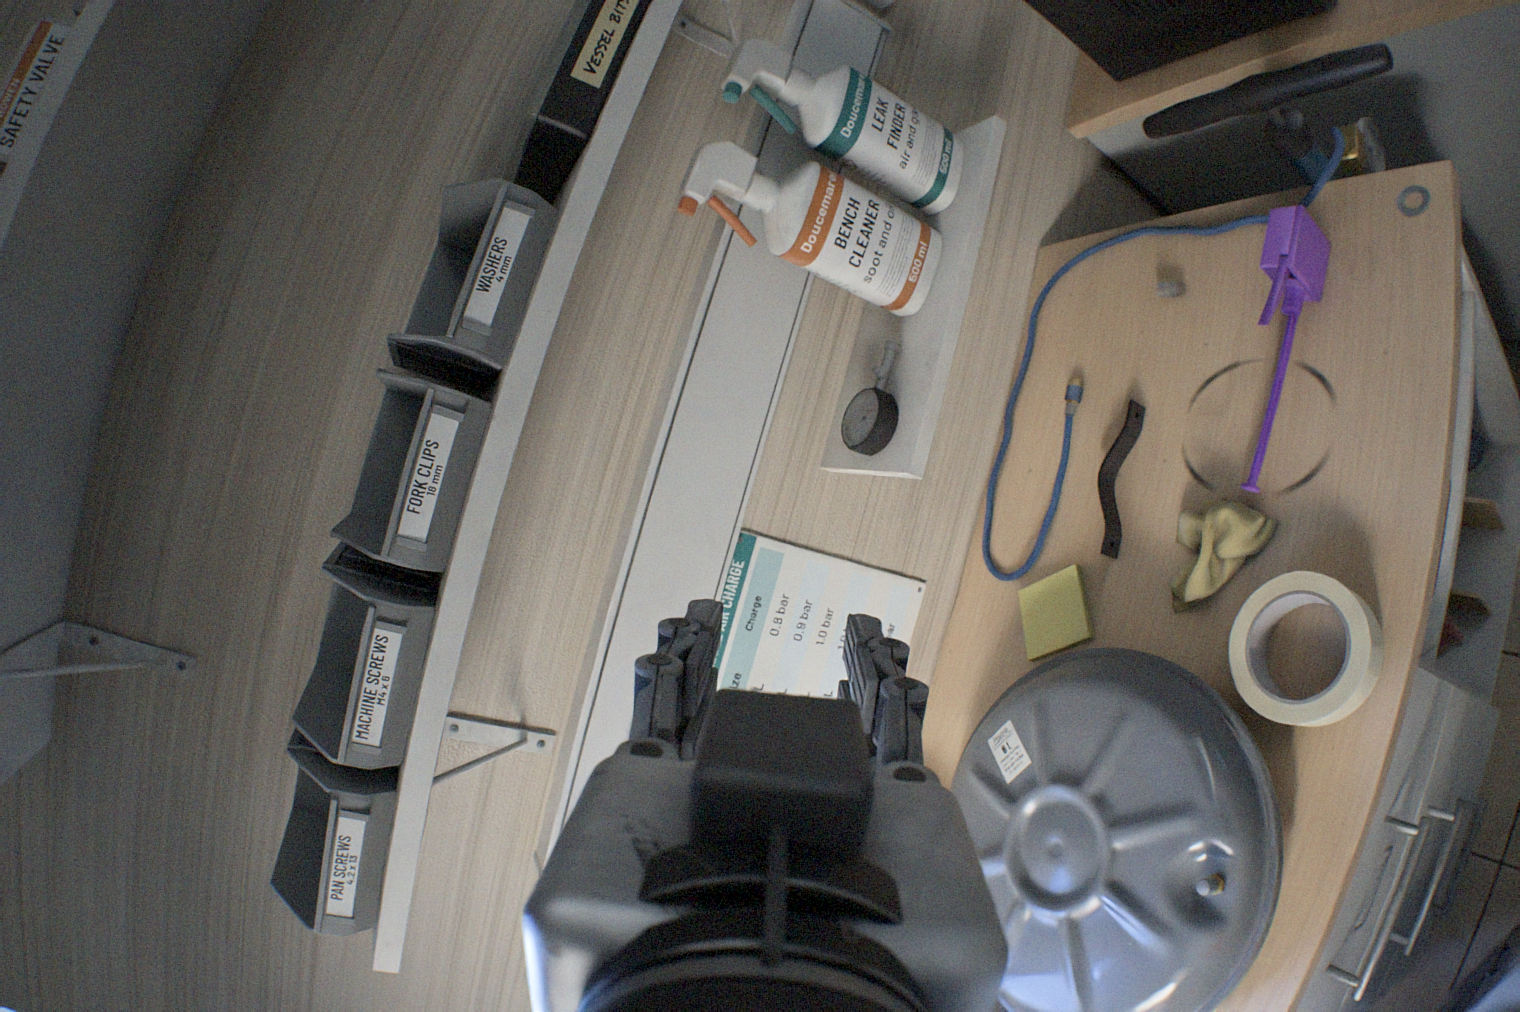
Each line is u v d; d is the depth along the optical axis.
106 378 0.419
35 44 0.263
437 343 0.383
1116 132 0.810
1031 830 0.537
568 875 0.113
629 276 0.622
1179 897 0.417
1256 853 0.395
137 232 0.396
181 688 0.473
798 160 0.643
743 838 0.118
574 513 0.619
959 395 0.803
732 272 0.624
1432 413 0.405
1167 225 0.667
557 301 0.392
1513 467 0.742
